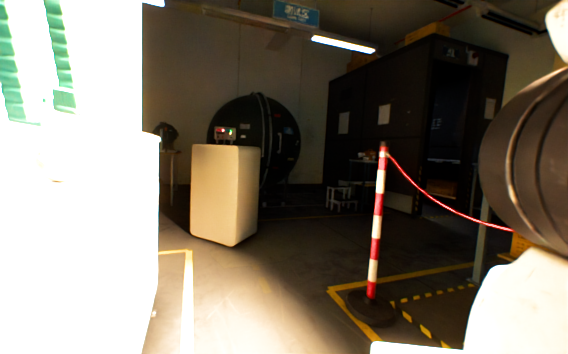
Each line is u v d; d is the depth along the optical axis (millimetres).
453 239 2363
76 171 406
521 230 168
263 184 3260
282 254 1839
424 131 2969
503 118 169
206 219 2030
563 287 141
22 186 358
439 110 4293
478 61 3176
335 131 4779
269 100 3215
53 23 347
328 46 4946
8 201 271
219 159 1925
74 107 397
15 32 276
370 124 3848
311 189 5057
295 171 4937
